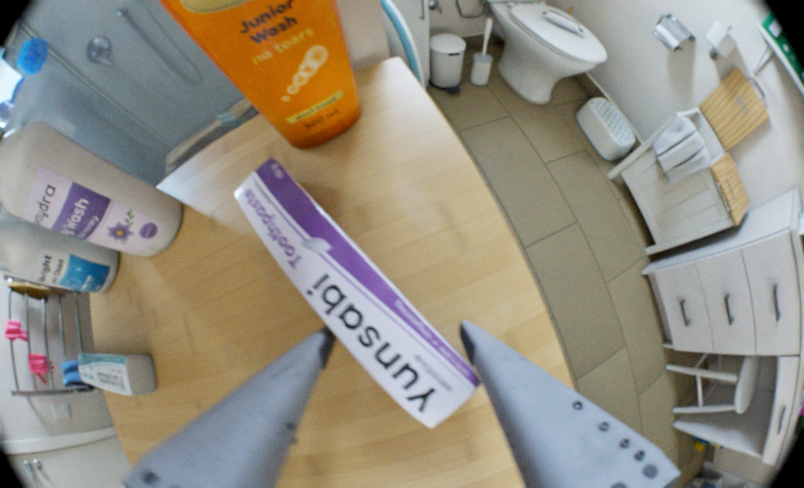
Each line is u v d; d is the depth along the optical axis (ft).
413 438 0.439
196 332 0.537
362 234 0.547
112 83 1.636
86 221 0.316
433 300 0.501
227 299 0.548
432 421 0.347
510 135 3.455
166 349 0.535
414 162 0.574
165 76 2.199
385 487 0.413
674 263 2.086
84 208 0.295
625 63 2.388
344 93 0.496
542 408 0.195
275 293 0.538
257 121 0.670
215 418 0.178
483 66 3.331
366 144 0.600
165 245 0.589
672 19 1.070
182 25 0.200
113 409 0.501
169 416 0.486
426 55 3.097
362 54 0.712
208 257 0.581
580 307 2.804
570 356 2.678
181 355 0.527
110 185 0.354
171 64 2.105
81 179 0.266
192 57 2.226
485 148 3.440
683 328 1.967
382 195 0.563
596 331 2.698
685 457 1.676
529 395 0.220
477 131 3.519
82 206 0.287
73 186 0.248
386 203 0.558
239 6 0.212
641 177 2.488
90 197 0.302
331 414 0.466
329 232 0.431
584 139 3.330
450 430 0.435
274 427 0.197
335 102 0.500
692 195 1.715
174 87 2.452
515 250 0.505
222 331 0.530
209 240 0.592
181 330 0.543
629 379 2.442
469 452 0.418
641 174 2.468
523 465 0.166
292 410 0.239
